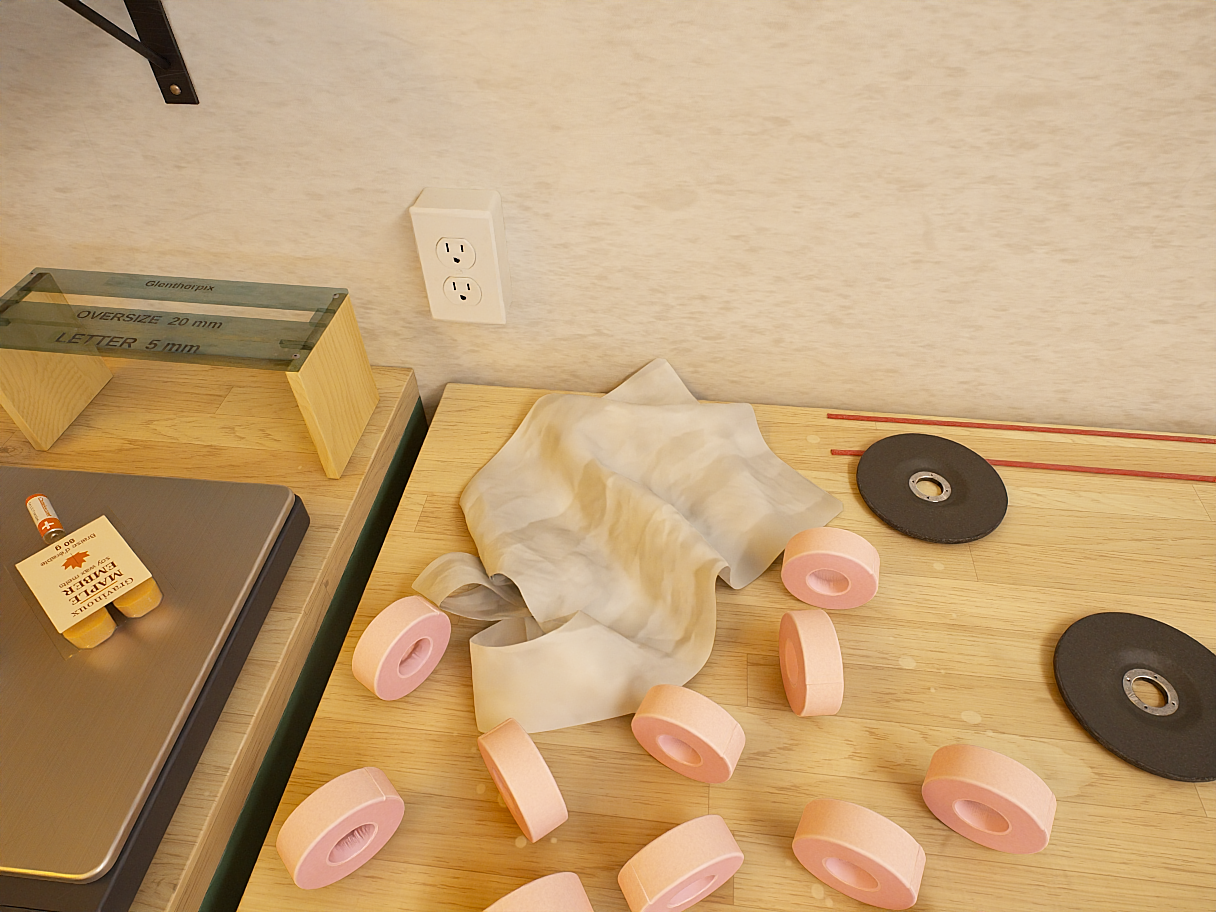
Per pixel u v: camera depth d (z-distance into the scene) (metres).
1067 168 0.590
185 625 0.544
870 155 0.601
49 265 0.776
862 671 0.565
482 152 0.637
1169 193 0.594
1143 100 0.550
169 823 0.491
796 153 0.607
